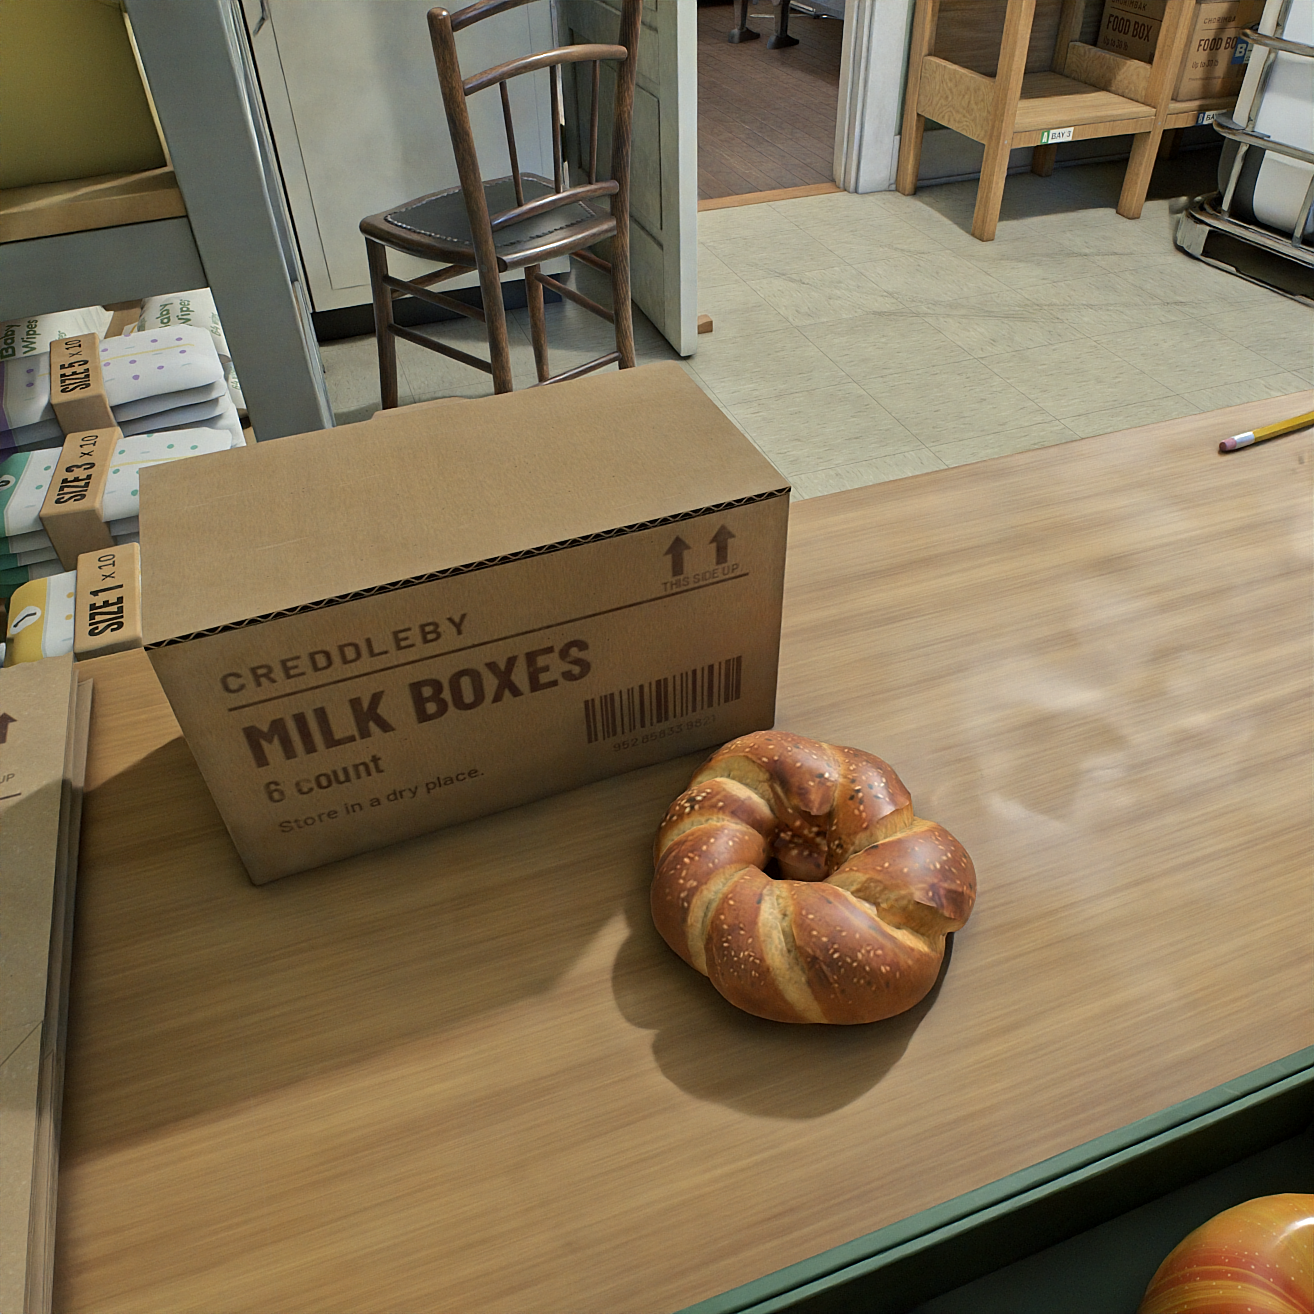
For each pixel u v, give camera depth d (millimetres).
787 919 319
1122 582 493
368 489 355
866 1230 281
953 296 2602
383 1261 278
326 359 2417
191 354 859
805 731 424
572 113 2705
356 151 2186
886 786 356
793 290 2651
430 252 1647
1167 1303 221
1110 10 3015
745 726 418
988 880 367
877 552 516
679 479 354
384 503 348
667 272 2300
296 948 353
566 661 360
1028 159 3329
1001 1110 305
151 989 342
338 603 312
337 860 379
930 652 459
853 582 498
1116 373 2270
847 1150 297
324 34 2035
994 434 2081
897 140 3141
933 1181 290
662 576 352
